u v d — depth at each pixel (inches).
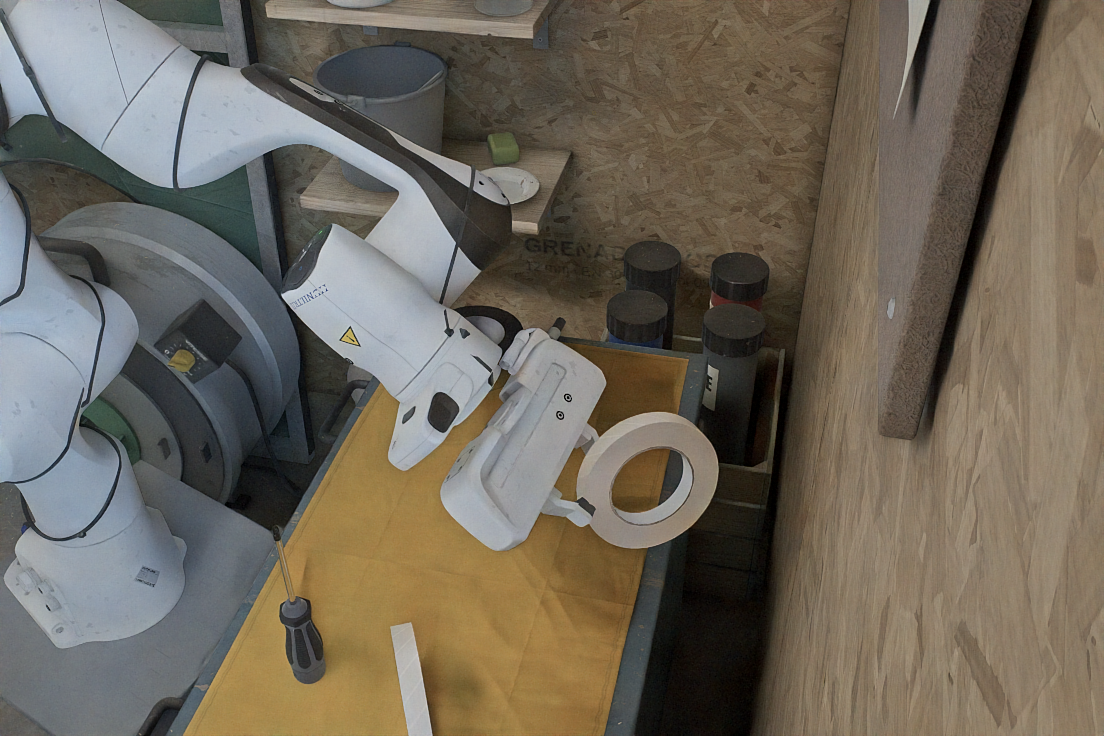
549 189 66.60
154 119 33.44
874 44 35.11
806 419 45.72
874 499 18.37
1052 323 8.50
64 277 42.01
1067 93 9.03
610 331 64.21
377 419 52.72
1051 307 8.60
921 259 12.06
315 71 64.82
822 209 60.66
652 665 47.36
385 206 65.23
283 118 34.46
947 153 11.25
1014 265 10.13
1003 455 9.52
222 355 63.23
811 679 25.80
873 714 15.09
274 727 39.49
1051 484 7.91
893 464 16.60
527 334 38.18
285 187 77.82
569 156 70.01
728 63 64.80
